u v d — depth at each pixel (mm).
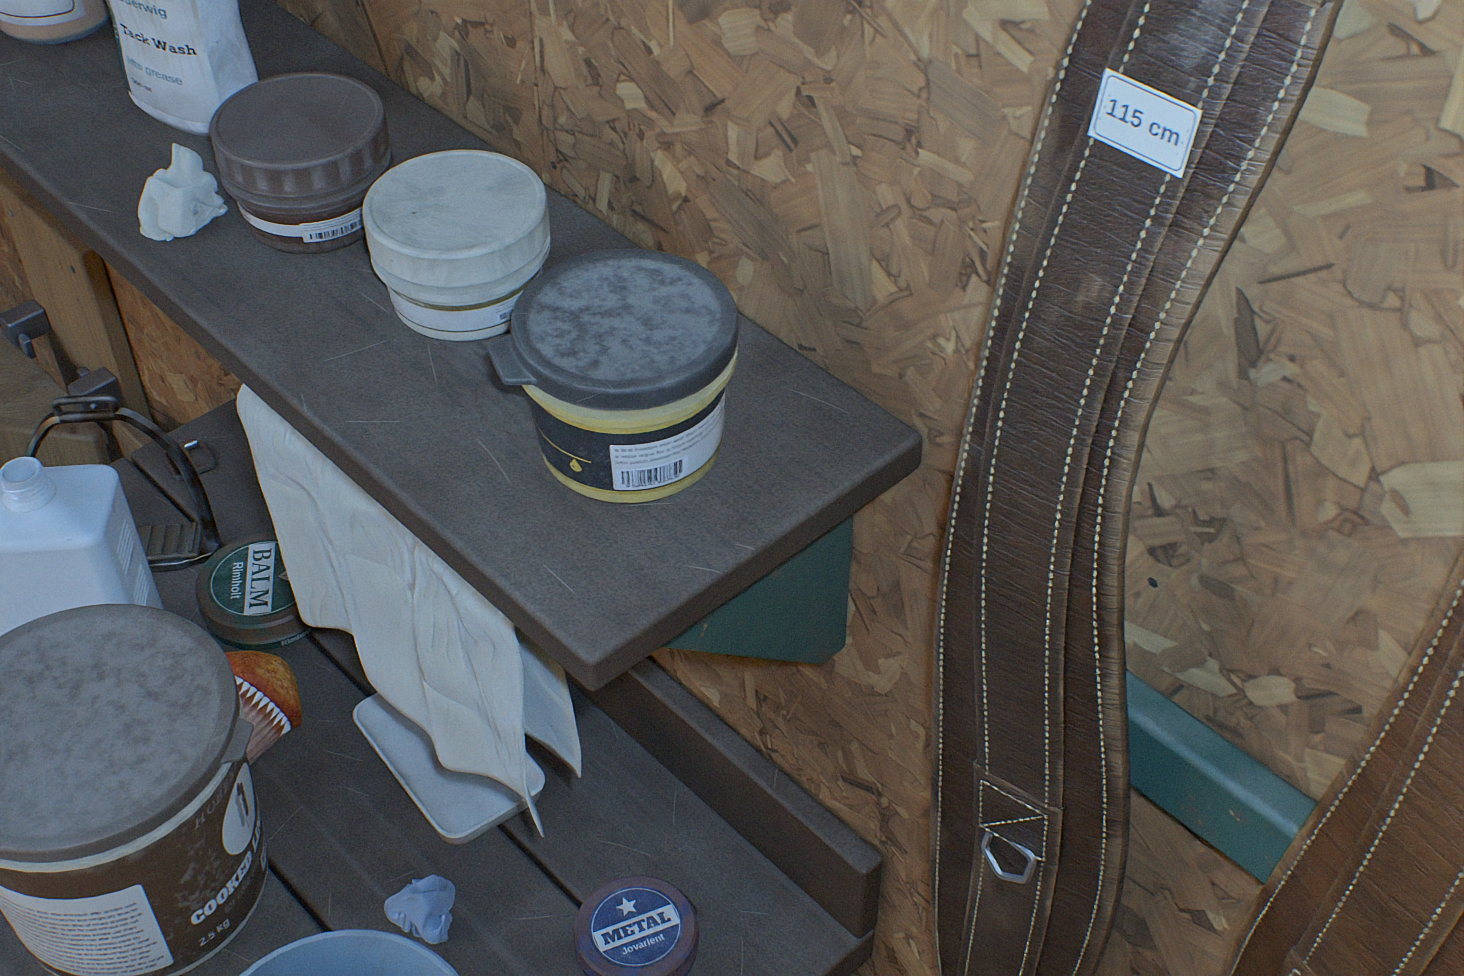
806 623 906
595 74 868
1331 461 635
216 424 1421
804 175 783
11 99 1008
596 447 743
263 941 1084
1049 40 638
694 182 850
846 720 998
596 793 1162
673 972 1045
